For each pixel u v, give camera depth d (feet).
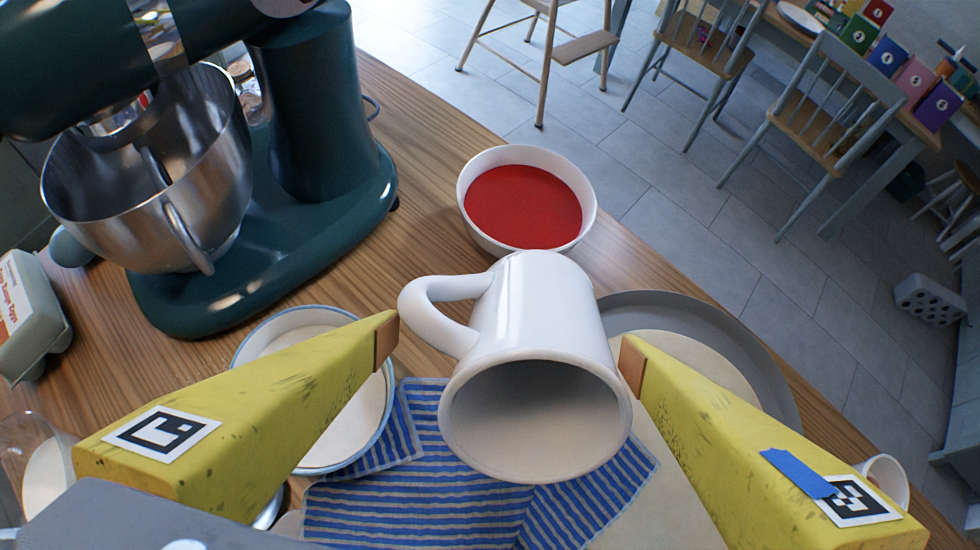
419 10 7.701
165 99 0.965
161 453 0.182
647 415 1.394
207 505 0.187
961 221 6.609
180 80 1.218
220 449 0.206
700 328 1.600
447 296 0.639
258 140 1.674
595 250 1.723
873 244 6.226
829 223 5.794
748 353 1.566
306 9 0.964
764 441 0.268
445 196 1.769
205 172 1.001
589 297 0.693
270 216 1.506
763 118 7.367
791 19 4.430
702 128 6.871
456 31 7.409
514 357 0.507
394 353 1.448
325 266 1.510
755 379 1.522
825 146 4.838
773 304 5.343
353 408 1.209
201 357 1.353
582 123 6.492
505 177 1.672
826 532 0.167
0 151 3.066
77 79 0.665
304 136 1.353
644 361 0.486
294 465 0.298
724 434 0.289
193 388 0.261
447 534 1.188
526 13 8.002
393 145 1.875
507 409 0.718
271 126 1.412
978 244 5.788
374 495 1.227
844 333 5.269
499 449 0.648
